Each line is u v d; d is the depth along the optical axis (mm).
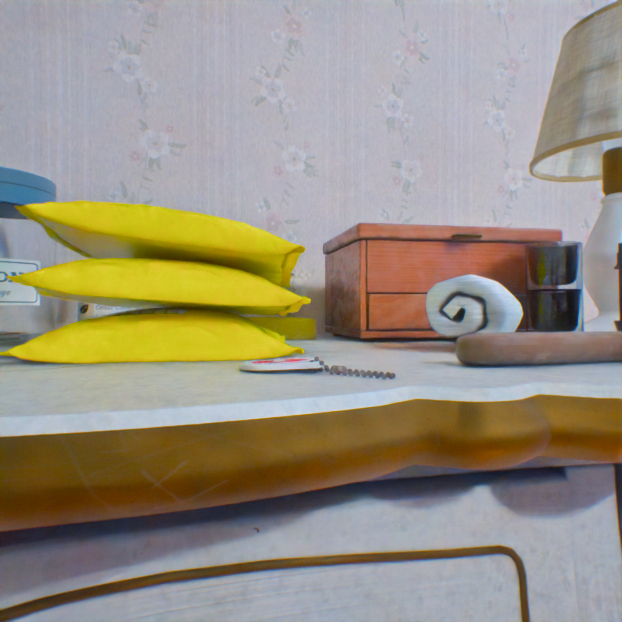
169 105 610
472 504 206
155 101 605
